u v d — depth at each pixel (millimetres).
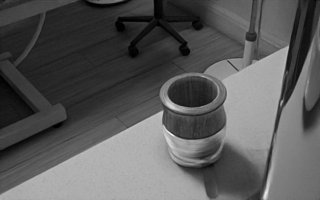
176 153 615
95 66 2353
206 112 552
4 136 1849
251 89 747
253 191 590
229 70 2256
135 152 642
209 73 2253
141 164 625
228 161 629
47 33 2592
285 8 2190
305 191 448
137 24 2662
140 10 2785
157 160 631
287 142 428
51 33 2592
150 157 635
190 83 610
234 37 2528
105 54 2433
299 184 445
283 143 434
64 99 2154
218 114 575
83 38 2552
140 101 2142
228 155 637
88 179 606
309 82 378
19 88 2088
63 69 2333
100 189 593
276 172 459
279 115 430
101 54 2433
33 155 1886
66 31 2607
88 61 2385
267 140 659
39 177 609
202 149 588
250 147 649
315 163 423
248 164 625
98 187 596
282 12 2214
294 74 390
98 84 2239
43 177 609
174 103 564
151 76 2287
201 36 2563
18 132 1881
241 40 2494
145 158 634
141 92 2192
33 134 1937
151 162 628
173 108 559
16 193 589
